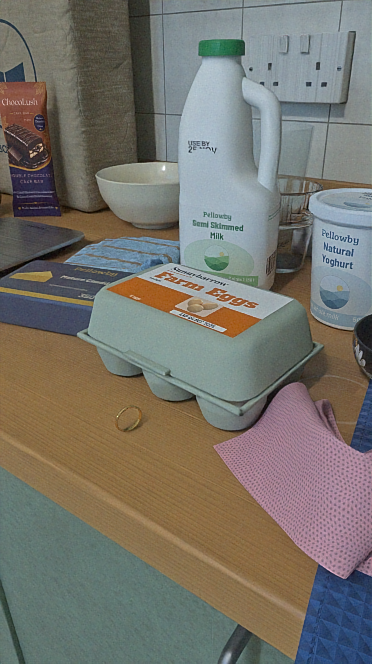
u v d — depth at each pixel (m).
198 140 0.446
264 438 0.308
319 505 0.238
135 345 0.343
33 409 0.354
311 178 0.762
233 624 0.324
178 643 0.398
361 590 0.226
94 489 0.287
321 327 0.458
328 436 0.244
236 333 0.303
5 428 0.335
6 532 0.532
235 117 0.435
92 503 0.292
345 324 0.446
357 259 0.411
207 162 0.451
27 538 0.503
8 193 0.938
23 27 0.748
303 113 0.735
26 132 0.742
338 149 0.726
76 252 0.651
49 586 0.520
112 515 0.284
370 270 0.414
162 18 0.807
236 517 0.267
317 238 0.433
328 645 0.205
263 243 0.472
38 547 0.495
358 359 0.355
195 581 0.259
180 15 0.787
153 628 0.414
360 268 0.415
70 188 0.812
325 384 0.377
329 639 0.207
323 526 0.232
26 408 0.355
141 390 0.373
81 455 0.311
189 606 0.365
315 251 0.442
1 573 0.599
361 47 0.658
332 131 0.721
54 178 0.784
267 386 0.313
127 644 0.459
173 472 0.297
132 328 0.342
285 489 0.265
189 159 0.457
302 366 0.351
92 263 0.564
